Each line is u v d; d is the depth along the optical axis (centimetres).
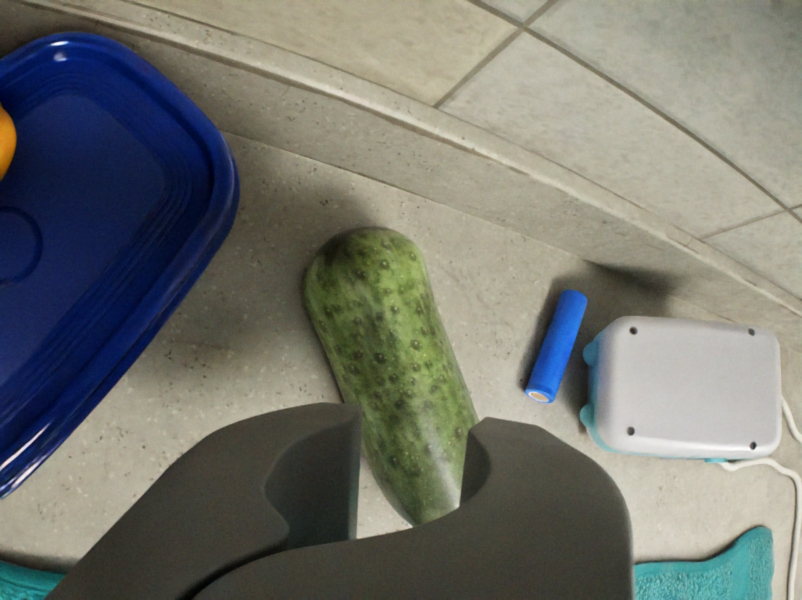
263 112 23.0
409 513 21.8
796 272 32.7
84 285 14.1
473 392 28.3
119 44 14.9
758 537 37.5
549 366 28.9
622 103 20.9
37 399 13.0
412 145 24.2
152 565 5.7
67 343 13.6
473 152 23.9
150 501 7.1
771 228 27.9
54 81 14.6
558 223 29.4
